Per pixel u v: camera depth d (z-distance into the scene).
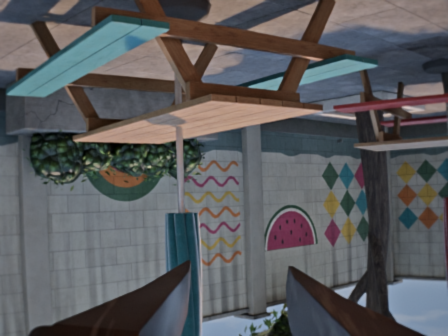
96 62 2.952
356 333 0.140
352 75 5.707
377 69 5.437
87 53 2.759
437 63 5.033
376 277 6.817
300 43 3.128
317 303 0.167
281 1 3.445
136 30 2.424
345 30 4.102
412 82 6.114
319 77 3.553
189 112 2.844
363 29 4.074
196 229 3.364
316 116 8.666
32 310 5.548
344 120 9.239
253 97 2.905
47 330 0.132
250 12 3.650
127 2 3.356
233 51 4.641
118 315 0.145
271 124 8.348
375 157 7.106
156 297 0.163
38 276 5.632
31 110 5.105
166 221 3.390
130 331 0.135
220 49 4.570
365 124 7.152
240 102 2.639
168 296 0.165
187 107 2.706
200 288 3.353
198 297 3.324
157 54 4.643
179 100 3.429
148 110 6.033
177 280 0.182
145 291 0.168
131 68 5.089
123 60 4.783
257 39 2.950
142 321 0.142
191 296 3.288
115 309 0.149
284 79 3.115
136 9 3.494
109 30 2.401
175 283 0.178
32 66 4.791
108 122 3.778
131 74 5.336
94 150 5.587
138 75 5.394
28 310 5.521
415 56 4.910
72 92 3.684
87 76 3.710
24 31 3.774
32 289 5.572
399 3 3.481
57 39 4.036
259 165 8.001
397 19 3.826
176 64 2.700
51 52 3.613
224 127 3.498
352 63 3.181
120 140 4.008
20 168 5.640
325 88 6.396
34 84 3.400
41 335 0.131
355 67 3.285
